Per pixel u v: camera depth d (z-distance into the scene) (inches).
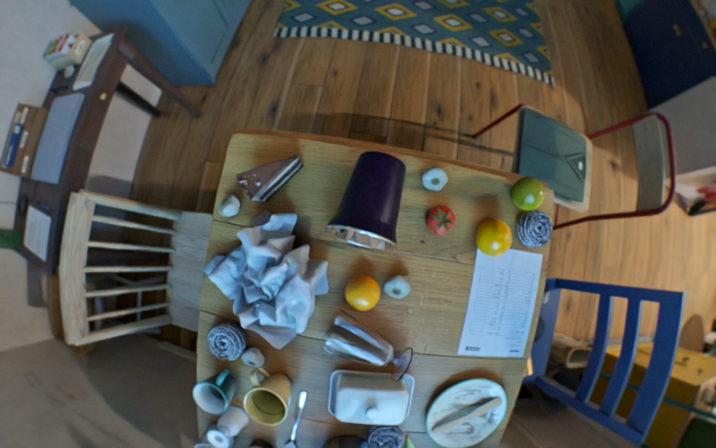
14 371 16.41
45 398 17.11
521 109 35.15
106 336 21.41
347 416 18.62
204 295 21.71
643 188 24.60
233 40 55.04
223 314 21.60
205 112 53.55
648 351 38.67
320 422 20.91
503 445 33.06
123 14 27.32
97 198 20.23
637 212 24.70
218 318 21.57
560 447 29.76
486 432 20.16
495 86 54.19
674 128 41.87
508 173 23.49
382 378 20.70
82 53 23.34
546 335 32.76
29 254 21.77
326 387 21.19
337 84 53.94
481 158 52.87
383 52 54.62
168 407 30.03
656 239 51.76
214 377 19.03
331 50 54.63
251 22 55.46
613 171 53.01
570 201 34.18
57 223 22.33
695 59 29.66
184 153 52.86
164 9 29.84
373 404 18.71
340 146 22.65
